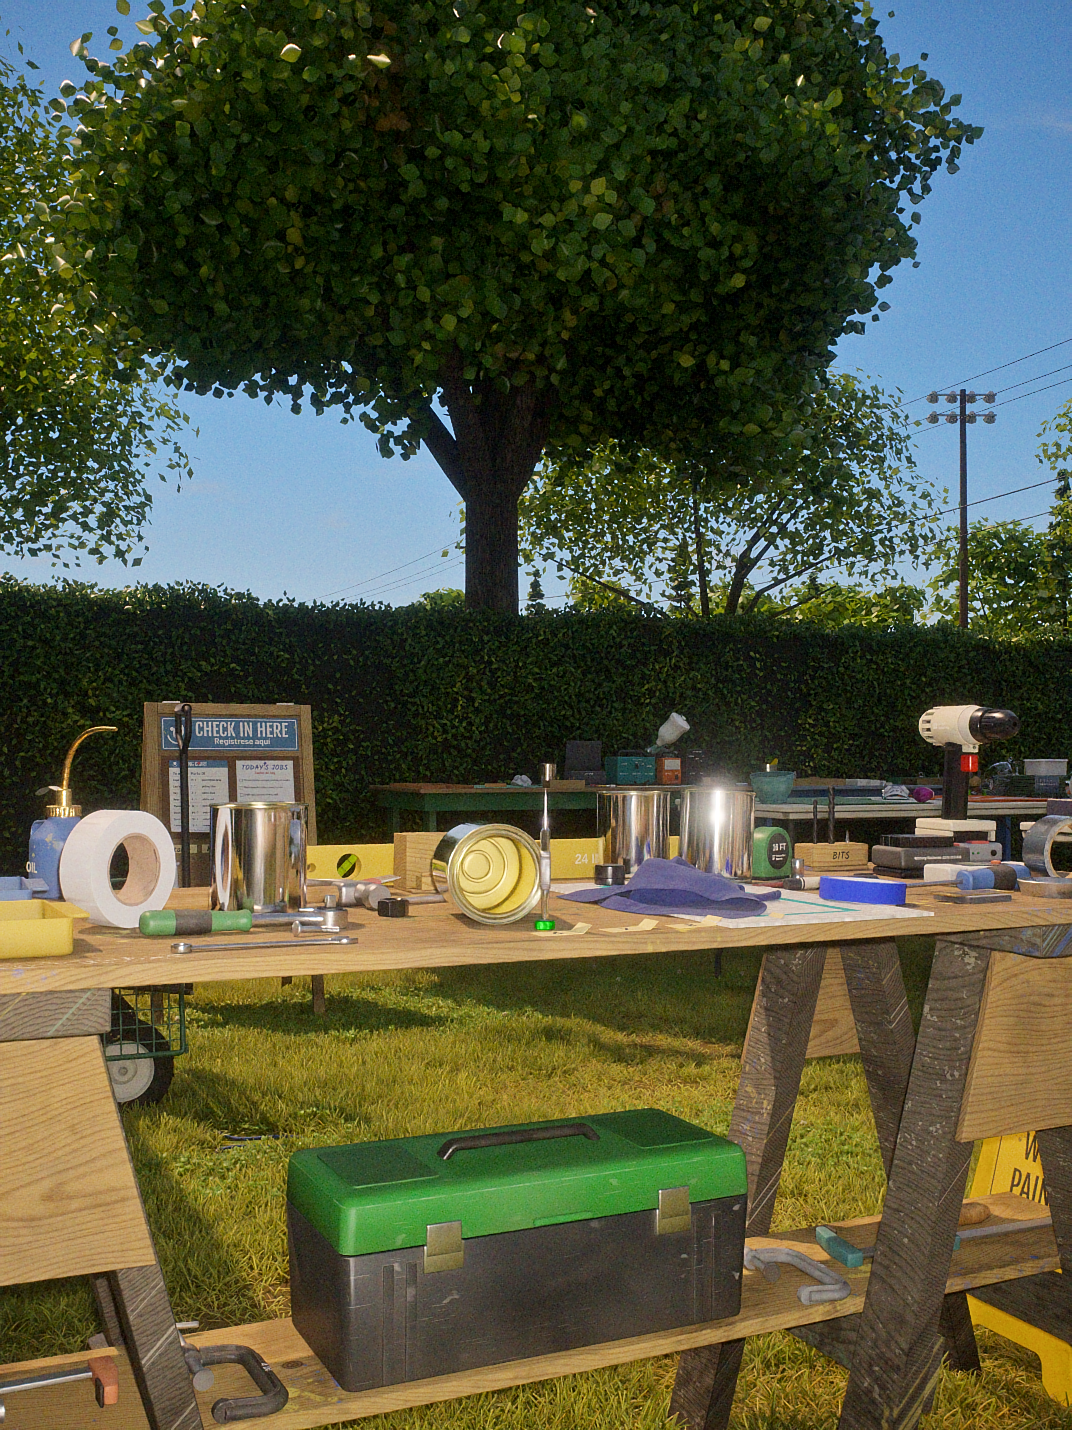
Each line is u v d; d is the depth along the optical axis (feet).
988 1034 5.396
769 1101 6.381
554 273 24.856
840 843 6.935
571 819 26.513
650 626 27.435
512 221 21.163
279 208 21.853
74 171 27.882
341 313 23.349
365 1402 4.660
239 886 4.588
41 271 27.083
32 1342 7.166
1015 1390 6.697
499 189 22.655
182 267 22.504
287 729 16.474
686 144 25.020
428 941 4.238
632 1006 16.554
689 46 26.547
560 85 21.593
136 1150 10.216
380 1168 5.043
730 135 25.522
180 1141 10.664
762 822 25.539
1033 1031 5.498
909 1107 5.599
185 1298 7.696
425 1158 5.193
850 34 27.740
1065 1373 6.555
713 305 28.281
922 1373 5.283
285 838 4.632
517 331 26.181
